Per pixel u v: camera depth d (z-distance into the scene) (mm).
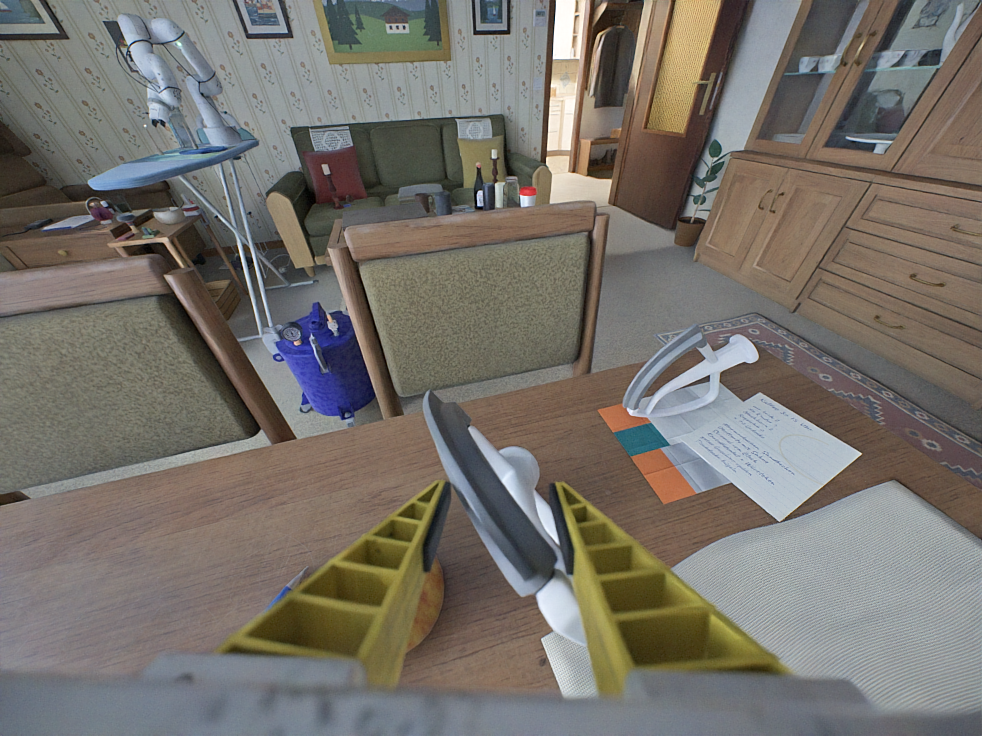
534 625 245
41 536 310
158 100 1454
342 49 2378
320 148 2527
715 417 388
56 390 365
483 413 407
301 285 2441
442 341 479
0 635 252
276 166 2698
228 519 316
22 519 323
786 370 447
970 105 1239
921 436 1242
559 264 458
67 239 1616
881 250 1496
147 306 348
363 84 2532
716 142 2383
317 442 382
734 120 2432
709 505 309
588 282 500
